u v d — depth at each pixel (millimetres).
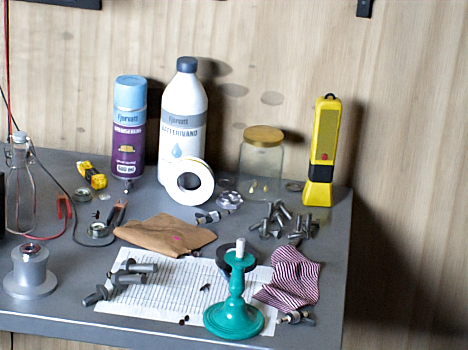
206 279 1953
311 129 2273
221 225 2127
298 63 2215
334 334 1837
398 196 2313
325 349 1797
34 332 1833
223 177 2304
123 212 2116
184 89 2150
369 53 2187
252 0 2171
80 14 2229
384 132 2255
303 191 2234
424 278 2389
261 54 2217
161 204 2181
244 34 2203
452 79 2188
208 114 2288
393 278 2399
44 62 2285
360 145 2274
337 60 2202
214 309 1856
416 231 2343
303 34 2187
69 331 1823
